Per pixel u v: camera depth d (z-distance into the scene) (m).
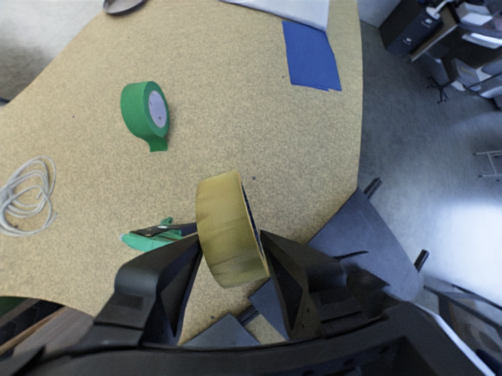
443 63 2.088
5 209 0.261
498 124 2.090
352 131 0.434
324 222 0.361
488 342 0.876
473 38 1.381
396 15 1.740
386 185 1.419
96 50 0.406
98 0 1.644
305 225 0.354
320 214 0.364
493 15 1.357
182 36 0.450
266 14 0.522
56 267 0.253
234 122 0.396
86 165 0.323
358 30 0.577
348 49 0.528
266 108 0.417
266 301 0.281
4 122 0.313
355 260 0.312
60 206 0.288
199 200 0.114
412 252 1.280
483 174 1.710
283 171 0.380
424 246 1.310
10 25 1.368
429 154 1.608
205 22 0.477
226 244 0.098
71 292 0.246
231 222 0.102
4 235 0.255
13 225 0.261
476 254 1.364
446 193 1.512
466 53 1.768
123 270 0.051
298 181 0.378
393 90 1.775
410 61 1.959
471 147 1.808
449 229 1.399
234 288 0.303
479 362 0.135
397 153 1.533
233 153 0.376
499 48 1.523
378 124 1.591
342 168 0.401
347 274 0.303
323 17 0.534
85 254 0.274
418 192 1.453
